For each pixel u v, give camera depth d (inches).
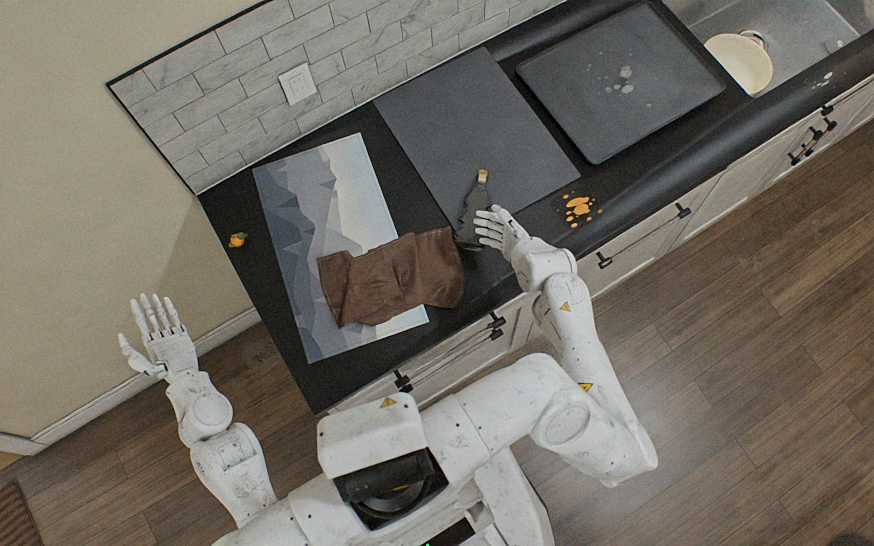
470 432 34.01
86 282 67.54
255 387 95.58
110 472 91.68
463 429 34.03
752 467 90.19
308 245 63.53
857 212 102.88
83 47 44.60
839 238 101.43
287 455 92.27
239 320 94.73
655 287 99.40
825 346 95.68
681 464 90.66
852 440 90.92
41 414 85.22
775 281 99.28
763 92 80.21
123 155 55.80
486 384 35.43
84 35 43.85
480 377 95.48
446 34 66.75
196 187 64.85
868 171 105.34
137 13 44.95
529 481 87.10
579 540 87.67
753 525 87.54
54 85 45.74
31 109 46.21
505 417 34.46
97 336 77.49
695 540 87.17
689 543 87.07
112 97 49.89
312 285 62.18
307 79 60.54
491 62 70.06
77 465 92.04
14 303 63.24
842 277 99.24
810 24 83.79
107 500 90.35
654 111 67.69
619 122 67.30
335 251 63.27
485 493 75.96
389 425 31.44
